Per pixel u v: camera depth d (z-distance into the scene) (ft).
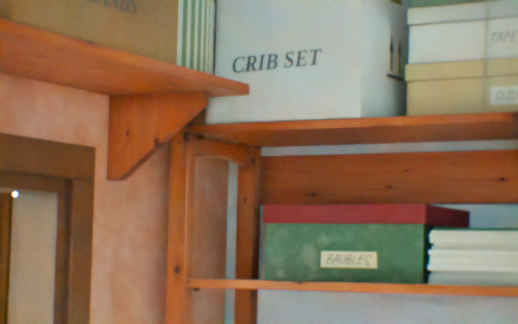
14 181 7.937
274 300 9.736
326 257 8.516
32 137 8.023
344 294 9.457
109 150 8.721
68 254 8.324
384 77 8.636
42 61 7.393
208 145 9.291
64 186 8.341
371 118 8.331
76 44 7.040
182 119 8.455
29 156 7.989
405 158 9.261
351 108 8.387
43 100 8.185
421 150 9.258
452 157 9.088
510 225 8.889
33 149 8.022
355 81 8.388
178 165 9.016
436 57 8.419
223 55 8.960
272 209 8.712
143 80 8.029
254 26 8.843
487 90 8.216
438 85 8.386
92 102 8.607
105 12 7.305
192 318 9.556
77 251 8.364
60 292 8.283
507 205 8.912
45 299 8.259
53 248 8.263
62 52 7.073
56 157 8.207
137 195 9.011
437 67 8.390
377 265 8.346
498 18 8.231
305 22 8.628
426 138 8.932
